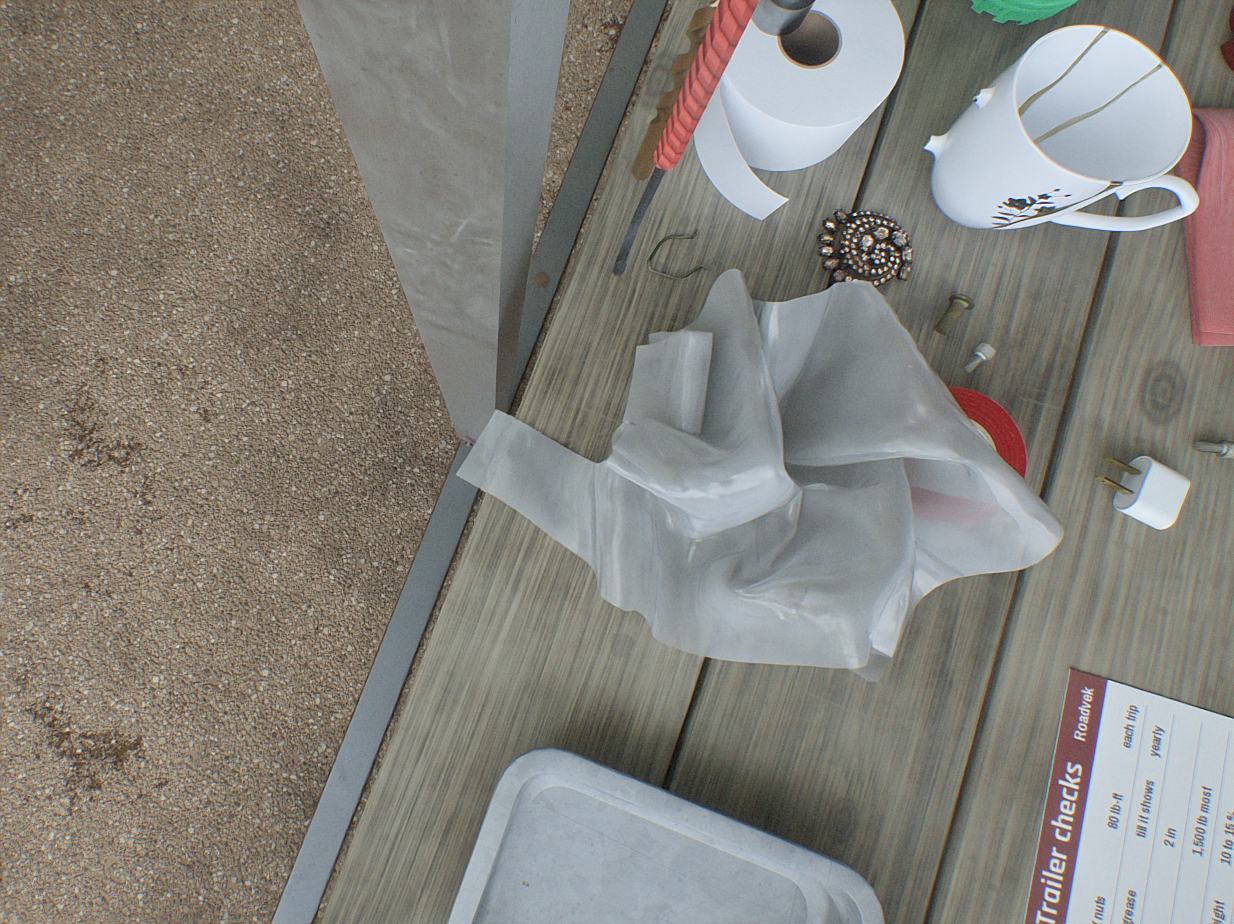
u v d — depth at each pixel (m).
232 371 1.288
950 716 0.385
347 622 1.224
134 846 1.172
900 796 0.379
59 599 1.229
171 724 1.200
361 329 1.300
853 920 0.348
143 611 1.227
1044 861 0.373
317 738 1.197
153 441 1.269
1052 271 0.421
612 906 0.368
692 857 0.371
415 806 0.378
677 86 0.341
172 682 1.210
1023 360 0.413
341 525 1.248
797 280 0.420
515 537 0.398
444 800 0.378
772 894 0.369
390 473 1.262
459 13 0.177
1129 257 0.422
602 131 1.346
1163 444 0.406
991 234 0.424
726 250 0.423
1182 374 0.412
